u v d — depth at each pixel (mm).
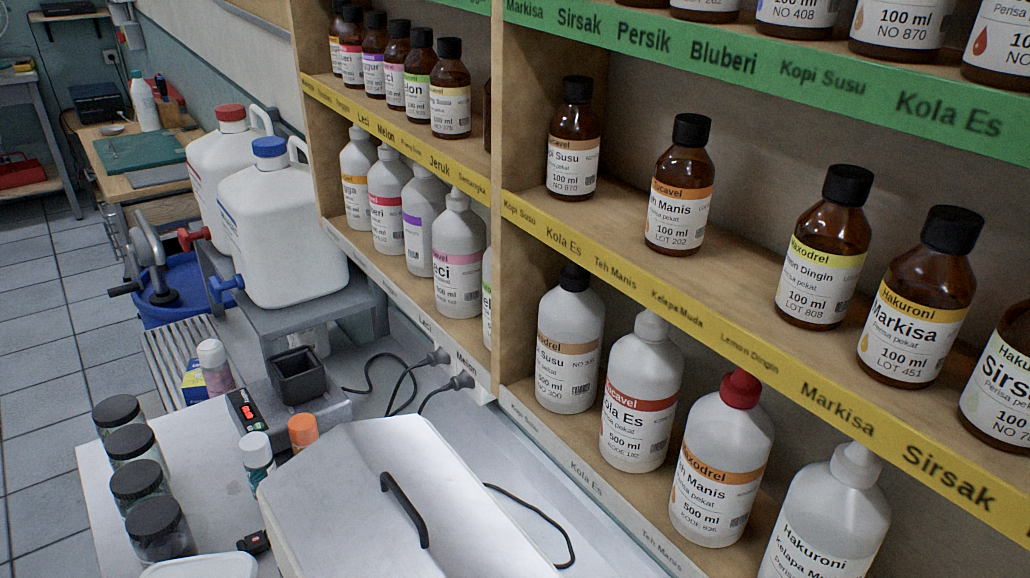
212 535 962
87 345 2798
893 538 549
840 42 406
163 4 2464
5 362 2681
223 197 1265
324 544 690
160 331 1703
